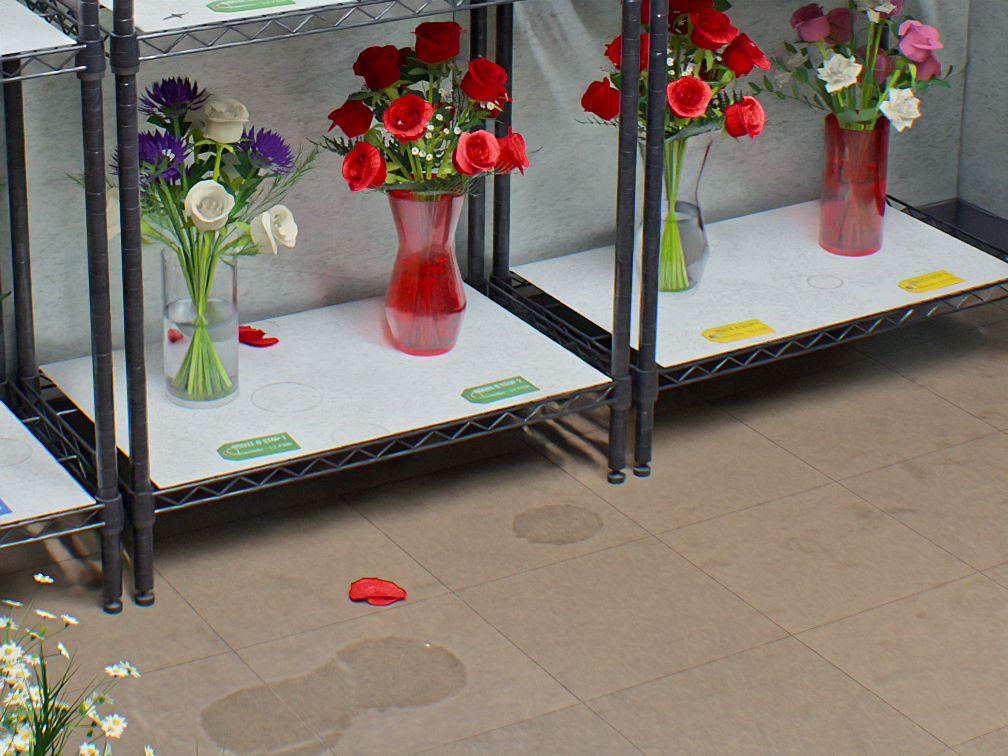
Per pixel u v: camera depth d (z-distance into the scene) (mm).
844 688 2926
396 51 3380
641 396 3435
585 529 3330
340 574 3221
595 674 2975
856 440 3568
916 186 4171
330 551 3280
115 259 3495
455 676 2977
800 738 2825
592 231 3871
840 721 2857
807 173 4048
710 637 3052
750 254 3824
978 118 4149
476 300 3668
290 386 3391
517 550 3278
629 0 3266
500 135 3694
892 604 3115
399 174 3454
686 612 3113
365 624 3098
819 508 3371
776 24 3942
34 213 3419
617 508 3386
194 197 3178
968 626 3054
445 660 3013
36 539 3041
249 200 3332
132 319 3034
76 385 3395
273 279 3623
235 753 2817
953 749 2788
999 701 2882
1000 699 2887
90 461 3533
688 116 3515
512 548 3283
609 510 3381
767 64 3589
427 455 3548
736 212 3997
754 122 3556
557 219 3833
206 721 2883
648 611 3117
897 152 4131
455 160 3346
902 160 4141
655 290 3400
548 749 2819
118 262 3498
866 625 3067
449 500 3416
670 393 3733
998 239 4122
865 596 3137
